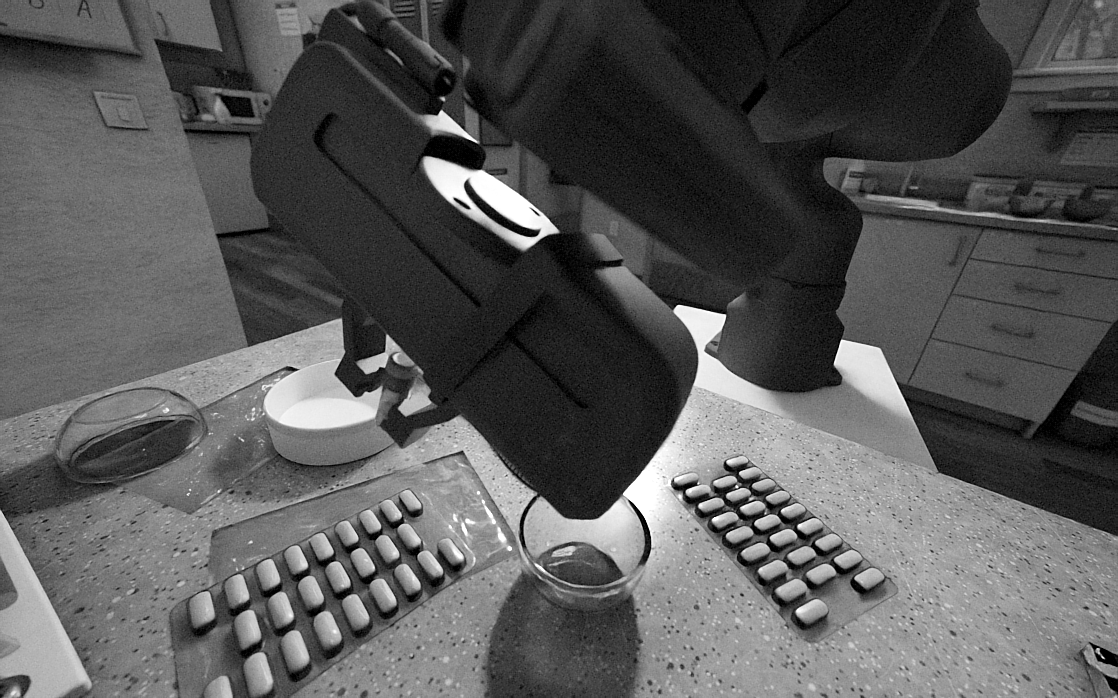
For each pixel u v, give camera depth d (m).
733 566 0.257
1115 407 1.900
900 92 0.425
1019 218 1.783
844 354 0.693
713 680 0.203
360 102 0.154
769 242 0.089
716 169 0.075
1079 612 0.250
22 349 1.314
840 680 0.207
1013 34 2.042
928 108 0.419
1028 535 0.296
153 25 3.458
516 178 2.866
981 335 1.954
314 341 0.465
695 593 0.240
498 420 0.159
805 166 0.498
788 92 0.192
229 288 1.681
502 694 0.192
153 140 1.400
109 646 0.201
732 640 0.219
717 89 0.091
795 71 0.185
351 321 0.188
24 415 0.334
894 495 0.319
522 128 0.069
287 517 0.266
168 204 1.470
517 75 0.076
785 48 0.181
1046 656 0.227
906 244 1.991
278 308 2.709
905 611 0.240
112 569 0.232
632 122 0.067
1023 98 2.084
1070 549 0.289
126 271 1.435
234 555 0.242
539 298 0.140
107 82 1.296
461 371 0.157
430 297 0.160
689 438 0.363
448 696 0.190
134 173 1.387
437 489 0.295
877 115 0.441
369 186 0.163
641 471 0.139
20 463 0.293
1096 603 0.256
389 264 0.164
